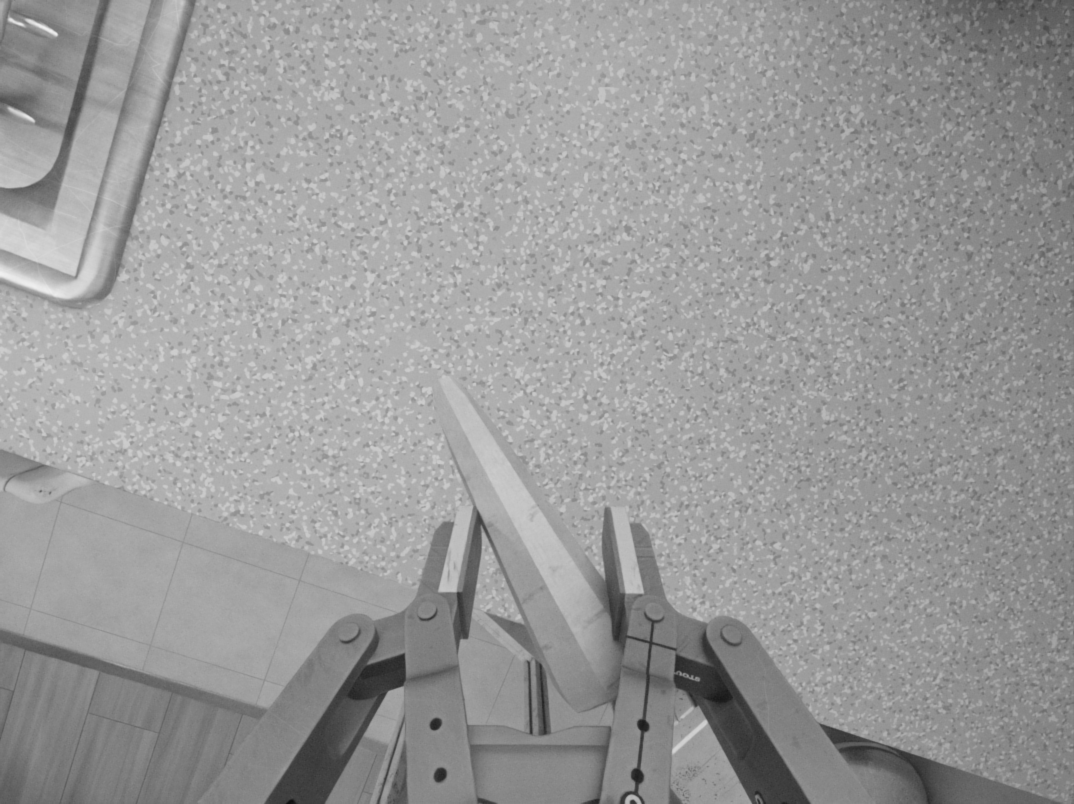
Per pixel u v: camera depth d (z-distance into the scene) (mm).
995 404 287
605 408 274
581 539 284
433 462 272
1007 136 266
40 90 238
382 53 242
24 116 239
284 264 253
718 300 269
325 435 266
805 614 299
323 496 271
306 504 271
